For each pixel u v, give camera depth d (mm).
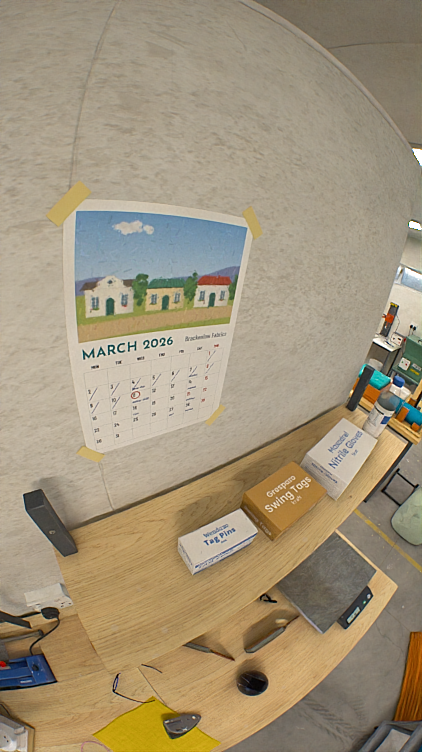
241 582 374
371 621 656
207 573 383
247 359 463
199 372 409
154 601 326
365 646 1043
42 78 86
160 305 308
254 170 269
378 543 1783
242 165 257
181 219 261
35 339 238
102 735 232
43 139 133
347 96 241
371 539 1821
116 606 305
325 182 338
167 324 329
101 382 315
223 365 433
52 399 285
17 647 410
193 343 371
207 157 230
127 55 107
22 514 334
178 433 460
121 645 252
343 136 295
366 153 342
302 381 635
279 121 236
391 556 1665
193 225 273
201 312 350
